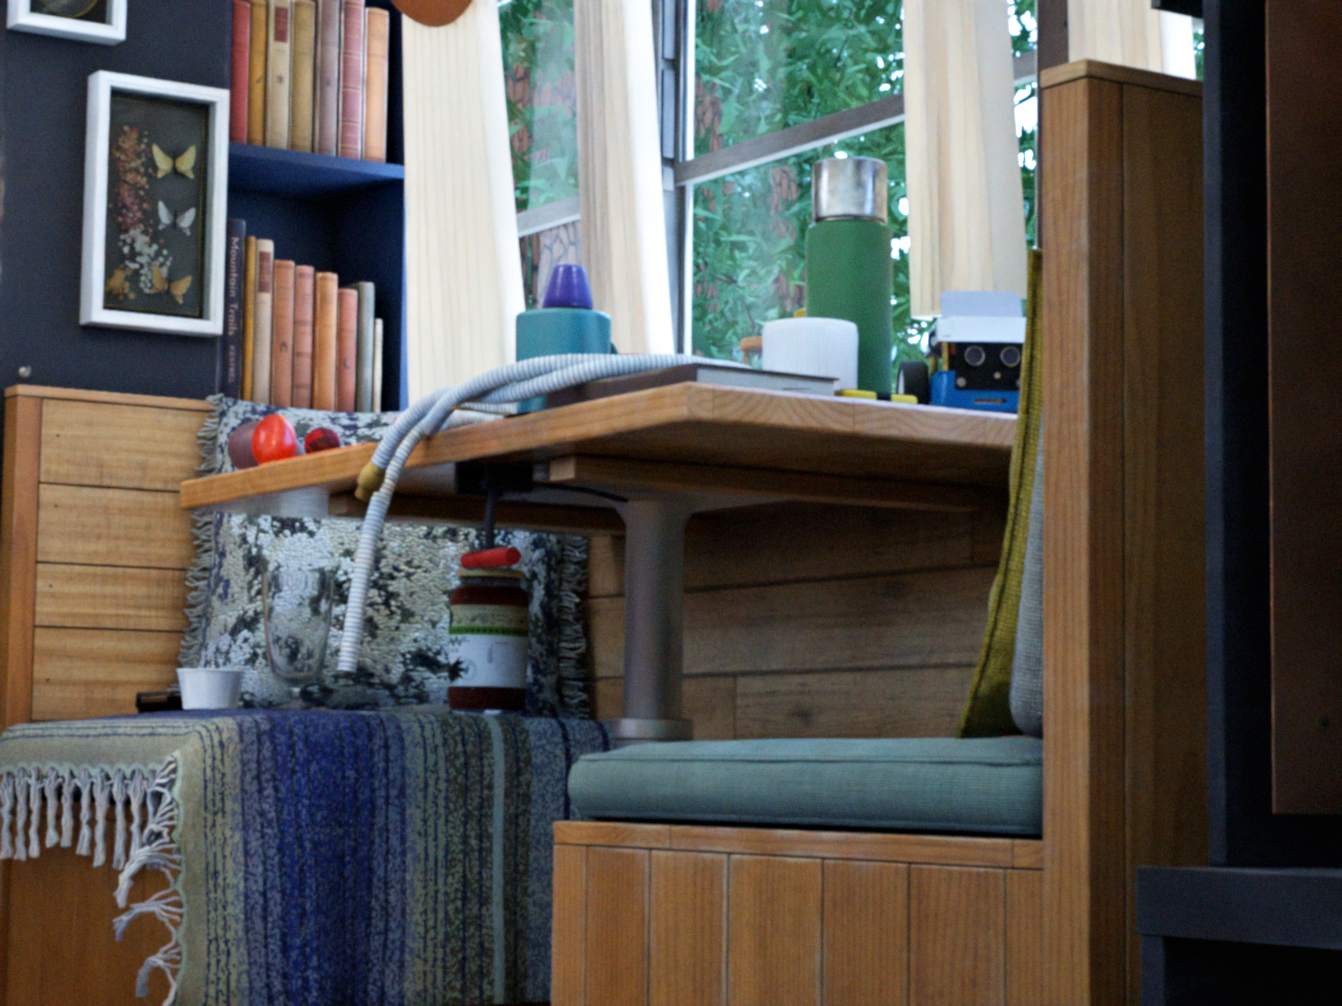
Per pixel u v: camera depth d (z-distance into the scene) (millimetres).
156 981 2848
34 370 3326
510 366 2275
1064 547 1710
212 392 3448
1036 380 1889
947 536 2671
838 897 1897
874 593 2761
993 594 1927
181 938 2685
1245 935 1475
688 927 2046
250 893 2718
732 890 2002
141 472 3342
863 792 1881
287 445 2783
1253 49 1625
